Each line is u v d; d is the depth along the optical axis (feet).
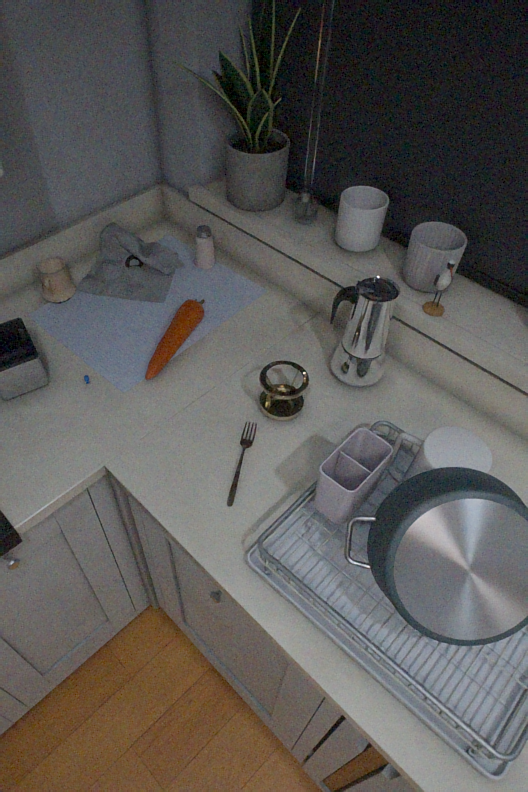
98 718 5.237
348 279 3.897
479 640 2.406
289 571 2.773
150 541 4.105
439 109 3.350
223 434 3.610
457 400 3.785
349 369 3.755
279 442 3.566
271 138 4.369
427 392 3.833
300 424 3.659
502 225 3.464
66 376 3.950
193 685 5.422
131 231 5.082
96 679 5.460
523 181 3.223
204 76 4.057
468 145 3.342
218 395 3.825
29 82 3.749
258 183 4.213
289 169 4.516
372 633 2.782
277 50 3.964
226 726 5.190
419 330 3.675
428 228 3.718
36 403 3.789
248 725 5.195
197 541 3.127
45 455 3.511
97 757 5.031
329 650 2.743
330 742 3.466
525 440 3.563
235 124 4.549
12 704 4.709
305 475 3.405
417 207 3.840
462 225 3.665
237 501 3.291
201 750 5.065
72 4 3.655
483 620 2.391
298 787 4.877
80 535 3.904
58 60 3.800
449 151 3.449
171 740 5.118
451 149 3.433
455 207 3.631
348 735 3.068
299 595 2.812
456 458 2.661
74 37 3.787
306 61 3.840
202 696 5.358
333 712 3.032
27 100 3.809
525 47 2.848
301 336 4.201
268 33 3.701
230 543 3.118
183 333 4.035
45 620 4.315
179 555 3.803
